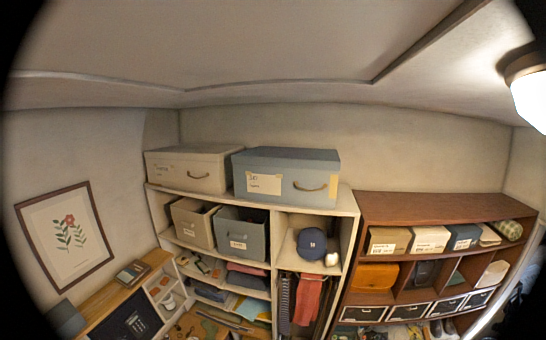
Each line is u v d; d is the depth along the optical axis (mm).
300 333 1424
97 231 598
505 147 693
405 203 787
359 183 1010
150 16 125
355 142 972
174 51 225
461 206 670
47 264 313
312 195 705
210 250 910
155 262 848
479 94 305
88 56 158
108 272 615
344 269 723
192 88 517
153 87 400
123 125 767
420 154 888
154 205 977
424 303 684
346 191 884
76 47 124
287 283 853
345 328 988
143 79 341
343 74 373
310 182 697
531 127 477
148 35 161
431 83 336
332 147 1008
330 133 995
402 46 189
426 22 120
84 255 502
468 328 613
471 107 485
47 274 295
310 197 709
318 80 432
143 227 906
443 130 823
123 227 764
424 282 743
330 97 765
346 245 755
